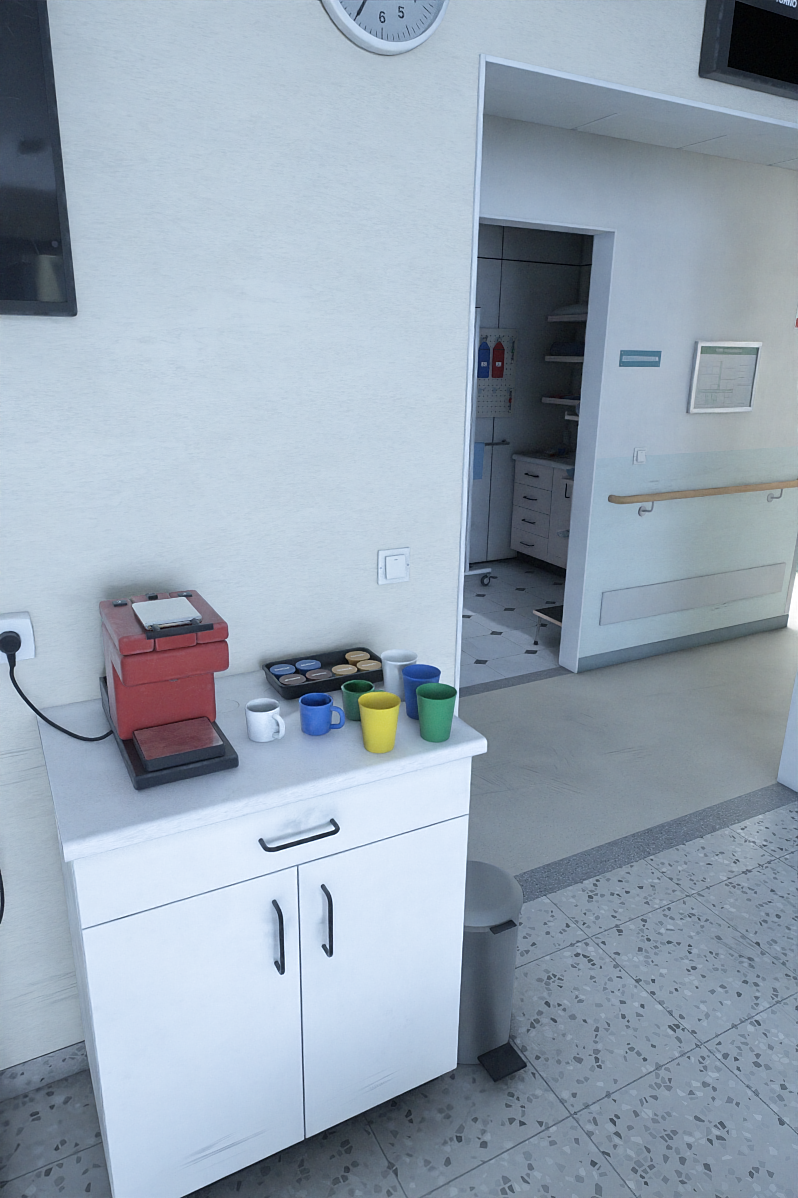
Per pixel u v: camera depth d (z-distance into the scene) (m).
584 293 5.802
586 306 5.436
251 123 1.418
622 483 3.849
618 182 3.371
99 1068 1.265
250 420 1.563
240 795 1.236
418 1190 1.537
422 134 1.571
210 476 1.556
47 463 1.411
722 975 2.083
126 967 1.238
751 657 4.289
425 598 1.878
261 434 1.582
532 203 3.204
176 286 1.433
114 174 1.339
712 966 2.113
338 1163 1.586
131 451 1.473
